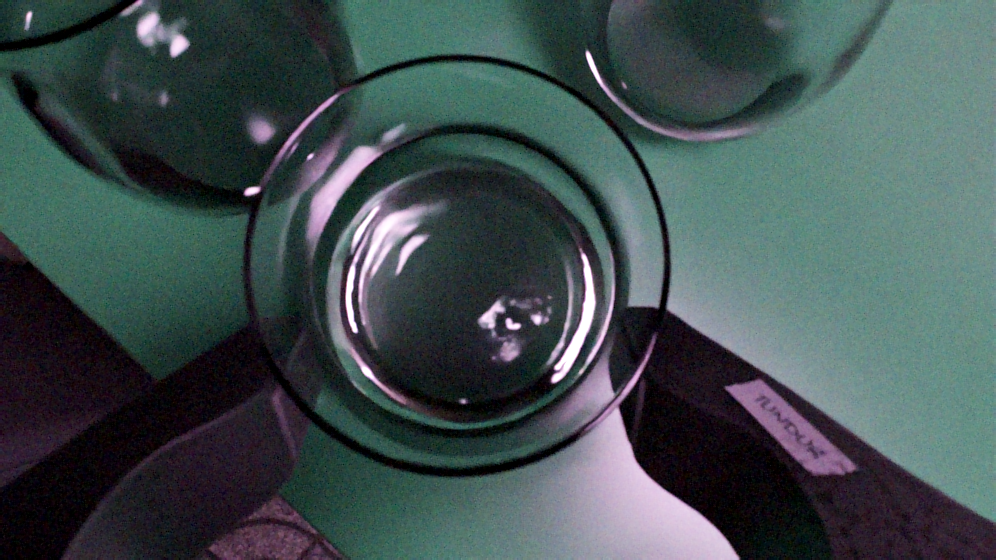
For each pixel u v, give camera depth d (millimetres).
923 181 199
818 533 65
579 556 176
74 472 71
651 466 95
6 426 512
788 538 72
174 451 76
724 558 179
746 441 78
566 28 197
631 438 97
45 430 553
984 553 61
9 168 179
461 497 176
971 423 190
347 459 175
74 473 70
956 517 65
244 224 182
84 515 65
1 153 180
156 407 81
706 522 180
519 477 178
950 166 200
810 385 188
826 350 189
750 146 196
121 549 70
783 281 191
